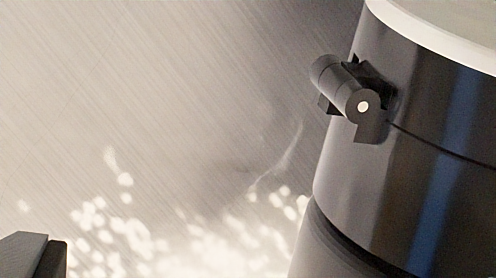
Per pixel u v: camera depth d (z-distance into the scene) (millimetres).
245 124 271
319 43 273
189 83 262
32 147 251
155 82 259
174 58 259
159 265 272
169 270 274
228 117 269
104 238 264
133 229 266
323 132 280
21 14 242
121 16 251
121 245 267
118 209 264
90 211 260
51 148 253
